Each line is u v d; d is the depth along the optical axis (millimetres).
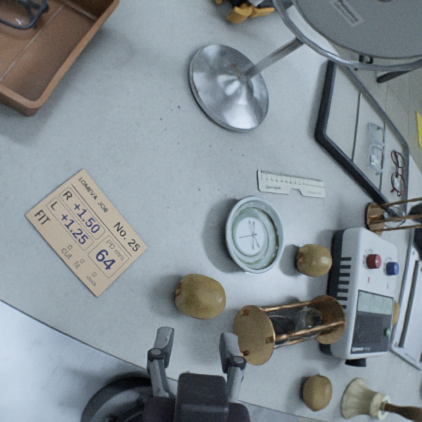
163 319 331
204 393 127
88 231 299
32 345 384
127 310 311
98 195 309
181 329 341
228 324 376
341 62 327
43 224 276
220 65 405
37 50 286
